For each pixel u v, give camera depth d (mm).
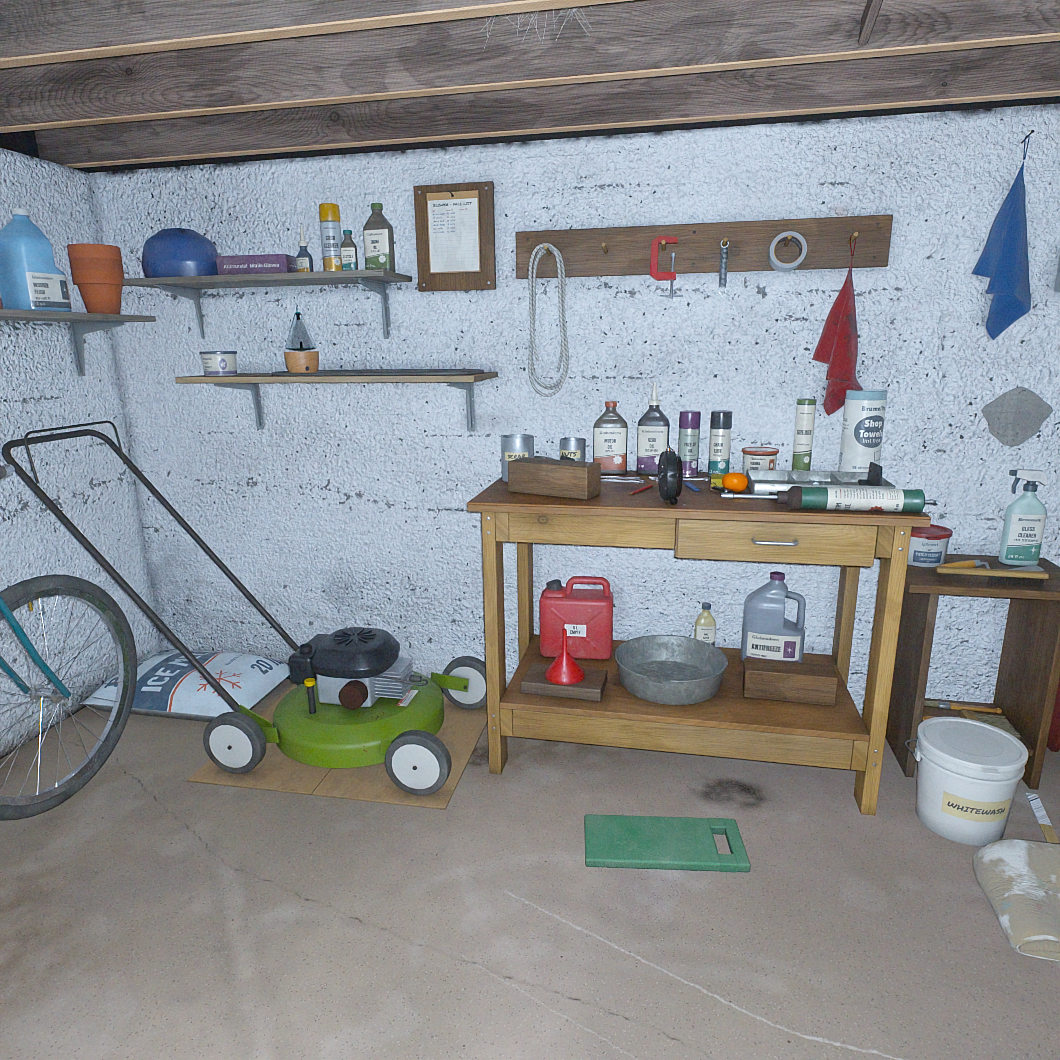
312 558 2742
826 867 1772
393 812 2004
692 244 2182
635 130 2164
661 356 2303
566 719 2078
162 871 1791
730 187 2140
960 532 2251
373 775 2166
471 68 1738
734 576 2428
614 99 2054
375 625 2765
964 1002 1408
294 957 1533
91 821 1984
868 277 2133
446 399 2483
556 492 1985
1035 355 2089
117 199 2549
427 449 2543
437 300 2397
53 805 2017
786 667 2105
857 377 2202
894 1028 1357
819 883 1721
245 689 2555
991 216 2028
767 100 1978
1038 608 2055
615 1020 1380
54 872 1792
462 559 2617
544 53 1698
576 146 2200
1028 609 2112
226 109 1894
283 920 1632
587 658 2381
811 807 2000
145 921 1635
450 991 1447
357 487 2638
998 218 1998
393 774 2061
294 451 2650
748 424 2300
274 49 1820
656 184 2180
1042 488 2177
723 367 2272
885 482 1983
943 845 1843
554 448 2448
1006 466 2180
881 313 2144
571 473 1948
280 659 2894
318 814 2000
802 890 1699
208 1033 1366
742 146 2109
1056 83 1840
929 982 1452
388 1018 1391
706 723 1993
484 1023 1378
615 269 2245
